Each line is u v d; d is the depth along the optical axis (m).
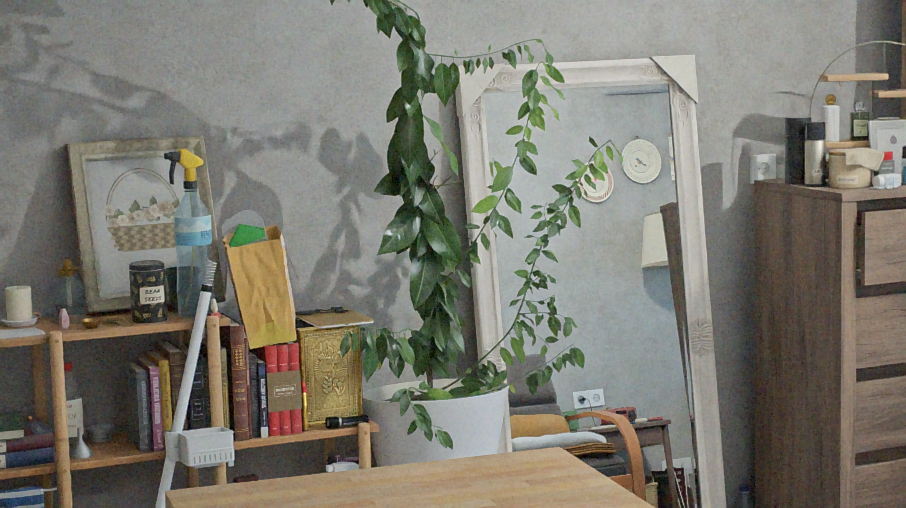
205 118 4.440
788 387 4.858
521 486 3.043
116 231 4.297
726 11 5.005
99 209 4.294
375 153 4.635
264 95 4.494
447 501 2.963
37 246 4.313
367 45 4.588
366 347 4.254
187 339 4.360
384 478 3.119
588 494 2.982
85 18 4.290
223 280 4.513
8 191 4.268
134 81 4.357
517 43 4.286
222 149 4.468
